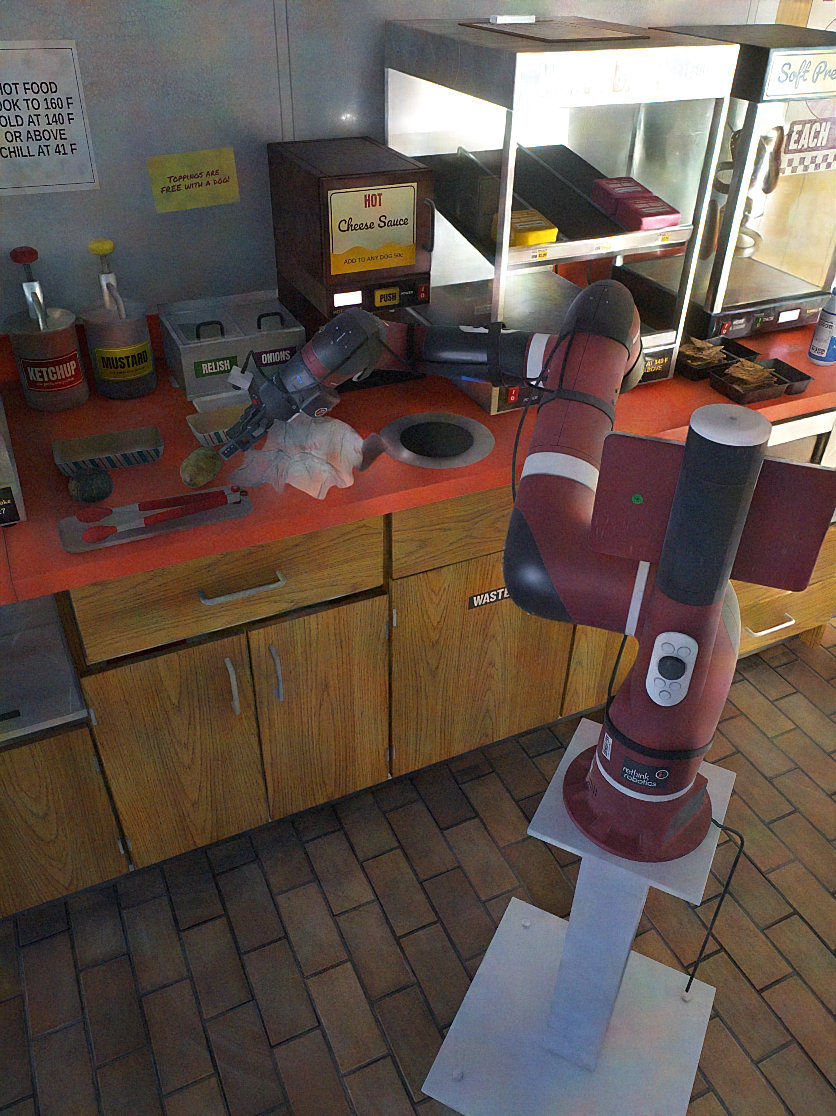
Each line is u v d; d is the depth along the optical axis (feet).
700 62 5.100
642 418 5.972
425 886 6.385
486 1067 5.352
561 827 4.039
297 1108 5.184
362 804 6.960
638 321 4.276
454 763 7.316
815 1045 5.538
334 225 5.466
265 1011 5.636
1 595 4.404
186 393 5.997
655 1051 5.449
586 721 4.575
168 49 5.580
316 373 4.707
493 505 5.573
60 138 5.584
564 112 6.711
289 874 6.441
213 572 4.924
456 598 5.889
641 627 3.659
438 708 6.440
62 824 5.461
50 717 4.977
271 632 5.348
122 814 5.637
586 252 5.534
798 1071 5.411
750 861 6.614
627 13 6.752
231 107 5.917
